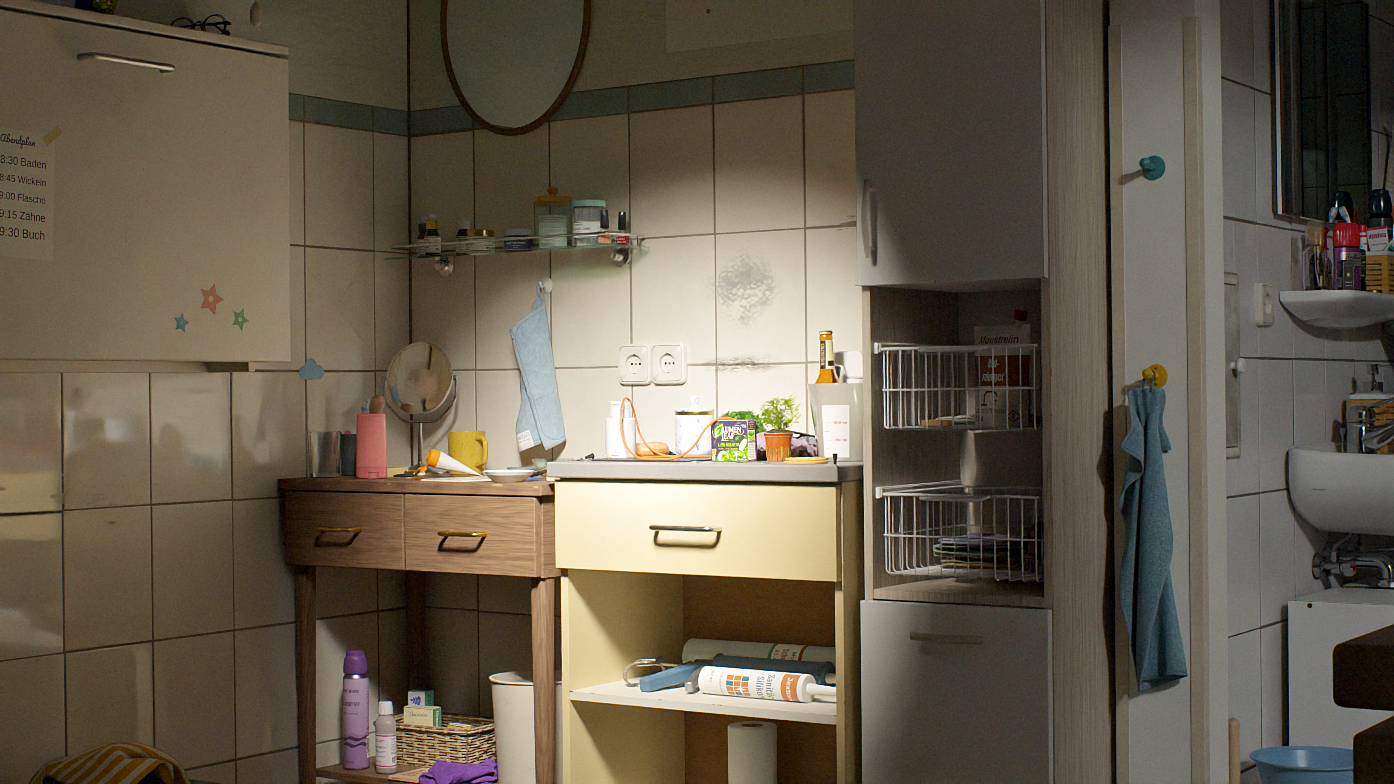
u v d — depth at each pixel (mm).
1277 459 3927
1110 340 3417
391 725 4048
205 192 3693
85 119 3472
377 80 4341
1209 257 3342
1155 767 3349
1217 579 3357
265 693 4057
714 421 3598
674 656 3984
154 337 3592
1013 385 3338
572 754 3716
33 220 3382
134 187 3558
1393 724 817
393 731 4051
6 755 3551
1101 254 3390
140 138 3570
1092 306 3357
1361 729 3823
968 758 3285
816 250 3844
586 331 4150
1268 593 3878
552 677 3754
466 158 4329
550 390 4148
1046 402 3226
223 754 3964
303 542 4048
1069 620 3270
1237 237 3757
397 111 4391
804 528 3407
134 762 3394
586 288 4150
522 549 3734
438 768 4007
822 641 3832
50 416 3637
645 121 4066
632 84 4083
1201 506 3302
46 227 3403
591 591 3768
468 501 3806
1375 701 778
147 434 3819
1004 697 3249
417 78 4406
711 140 3977
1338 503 3897
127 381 3782
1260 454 3847
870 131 3383
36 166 3387
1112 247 3387
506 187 4268
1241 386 3765
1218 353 3371
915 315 3535
